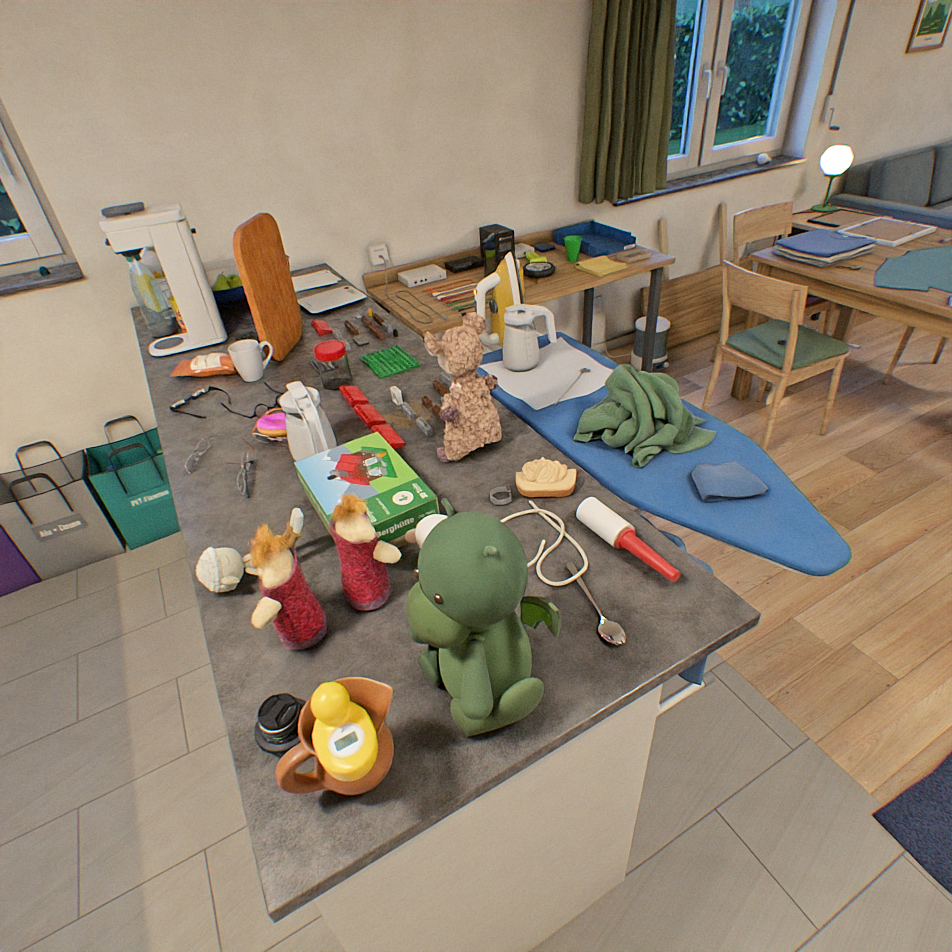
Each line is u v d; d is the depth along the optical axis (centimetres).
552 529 114.6
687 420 137.0
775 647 193.0
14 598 236.6
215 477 136.8
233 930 142.2
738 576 217.9
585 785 100.7
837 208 384.9
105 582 239.9
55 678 204.3
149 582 238.0
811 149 372.2
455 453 132.2
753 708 177.0
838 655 189.0
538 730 82.5
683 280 355.1
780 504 118.4
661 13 258.3
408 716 85.6
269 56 214.9
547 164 289.5
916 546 223.1
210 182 225.3
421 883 88.1
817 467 264.5
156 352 192.2
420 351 182.2
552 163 290.5
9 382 225.8
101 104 199.2
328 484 117.8
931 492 246.0
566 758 91.3
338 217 254.3
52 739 186.0
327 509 111.6
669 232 349.2
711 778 162.0
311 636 94.9
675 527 240.8
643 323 331.0
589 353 177.1
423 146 256.8
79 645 215.1
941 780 156.2
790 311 230.5
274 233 176.2
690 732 172.6
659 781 162.4
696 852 148.1
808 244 262.7
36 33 183.7
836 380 265.5
